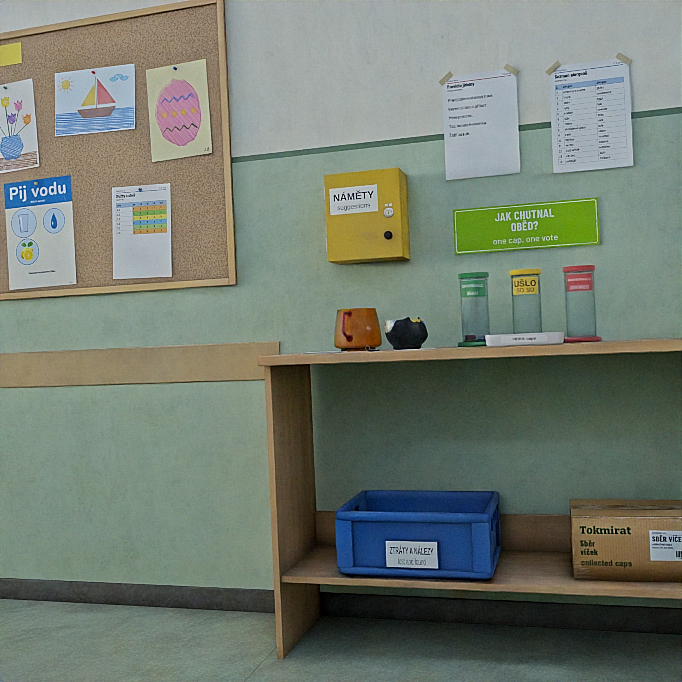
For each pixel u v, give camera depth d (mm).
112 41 2604
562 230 2235
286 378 2231
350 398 2412
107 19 2599
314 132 2432
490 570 1983
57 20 2670
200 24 2519
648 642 2122
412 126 2351
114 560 2637
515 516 2263
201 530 2551
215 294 2527
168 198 2555
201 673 2049
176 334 2566
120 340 2621
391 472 2381
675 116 2157
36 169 2687
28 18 2700
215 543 2538
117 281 2610
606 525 1958
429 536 2033
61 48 2655
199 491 2551
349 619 2396
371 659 2091
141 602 2604
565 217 2232
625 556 1948
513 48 2270
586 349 1880
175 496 2574
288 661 2102
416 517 2030
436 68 2329
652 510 1992
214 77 2508
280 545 2131
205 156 2520
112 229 2612
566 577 2002
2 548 2755
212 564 2542
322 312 2433
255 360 2487
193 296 2548
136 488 2612
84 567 2668
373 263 2388
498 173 2280
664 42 2162
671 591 1864
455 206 2320
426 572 2025
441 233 2332
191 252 2537
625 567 1948
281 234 2465
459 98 2310
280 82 2460
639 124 2182
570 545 2223
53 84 2665
